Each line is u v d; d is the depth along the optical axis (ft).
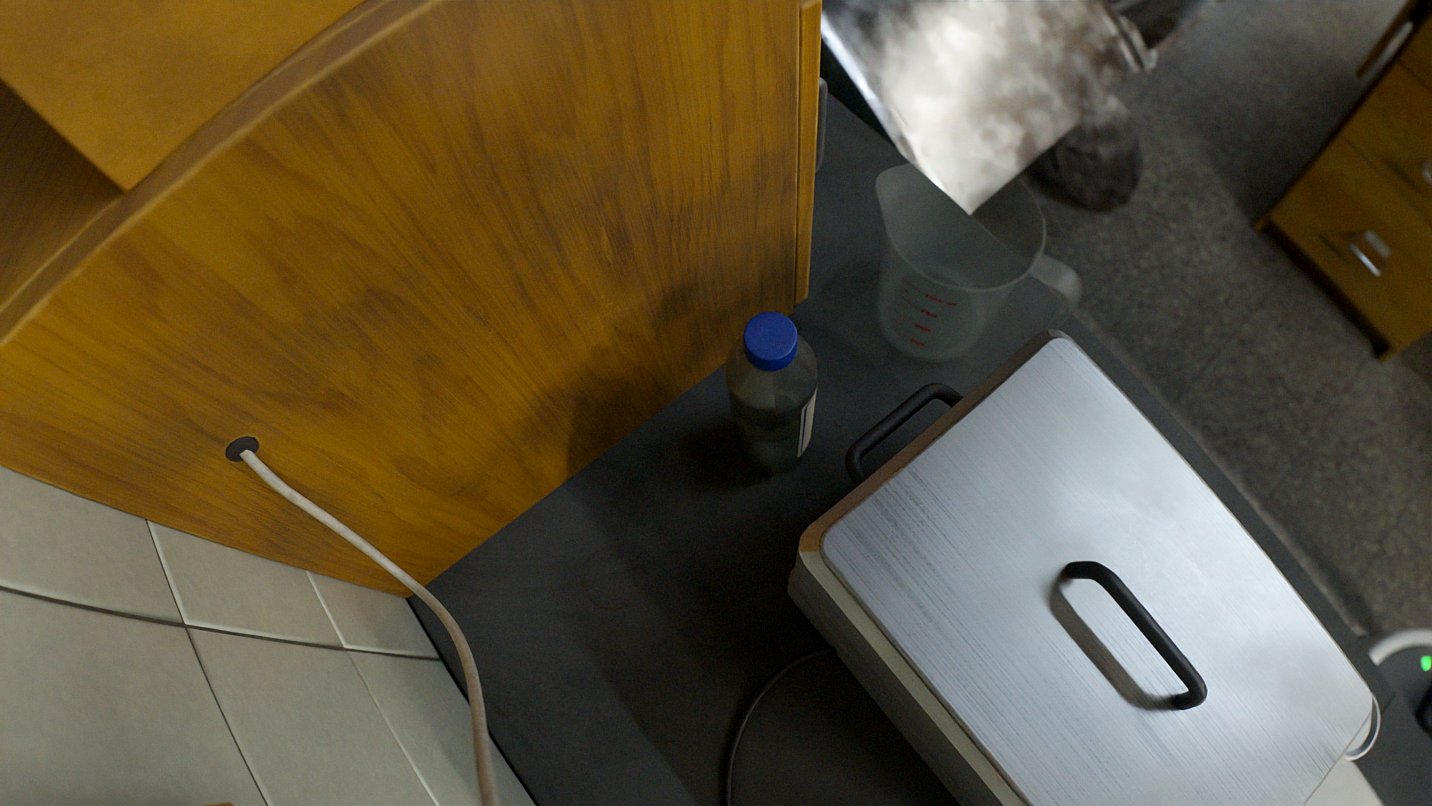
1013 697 1.062
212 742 0.856
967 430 1.227
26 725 0.571
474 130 0.937
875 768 1.690
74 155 0.755
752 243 1.677
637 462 2.046
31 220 0.724
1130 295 5.061
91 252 0.682
